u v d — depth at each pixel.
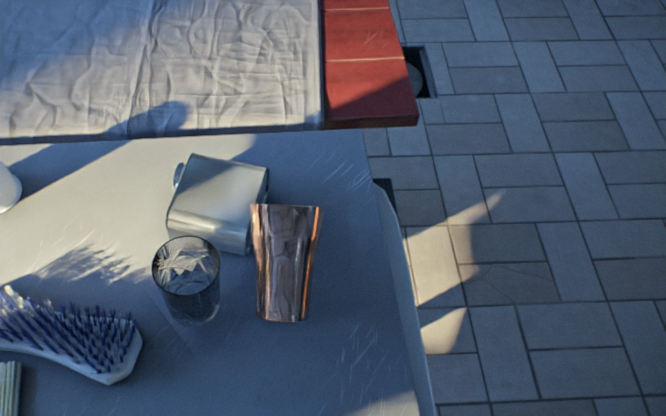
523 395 1.490
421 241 1.720
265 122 0.927
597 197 1.818
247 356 0.701
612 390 1.502
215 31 1.037
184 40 1.023
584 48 2.170
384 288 0.752
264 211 0.666
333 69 0.998
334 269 0.765
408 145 1.908
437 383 1.501
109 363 0.671
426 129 1.948
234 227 0.726
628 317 1.609
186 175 0.764
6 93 0.948
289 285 0.669
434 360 1.532
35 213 0.798
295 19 1.057
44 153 0.852
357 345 0.712
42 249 0.770
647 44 2.190
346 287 0.752
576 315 1.609
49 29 1.029
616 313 1.615
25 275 0.749
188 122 0.921
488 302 1.623
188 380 0.684
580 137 1.944
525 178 1.850
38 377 0.682
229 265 0.764
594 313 1.613
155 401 0.671
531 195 1.816
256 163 0.852
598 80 2.085
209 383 0.683
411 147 1.904
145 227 0.791
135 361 0.689
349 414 0.668
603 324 1.597
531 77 2.084
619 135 1.953
